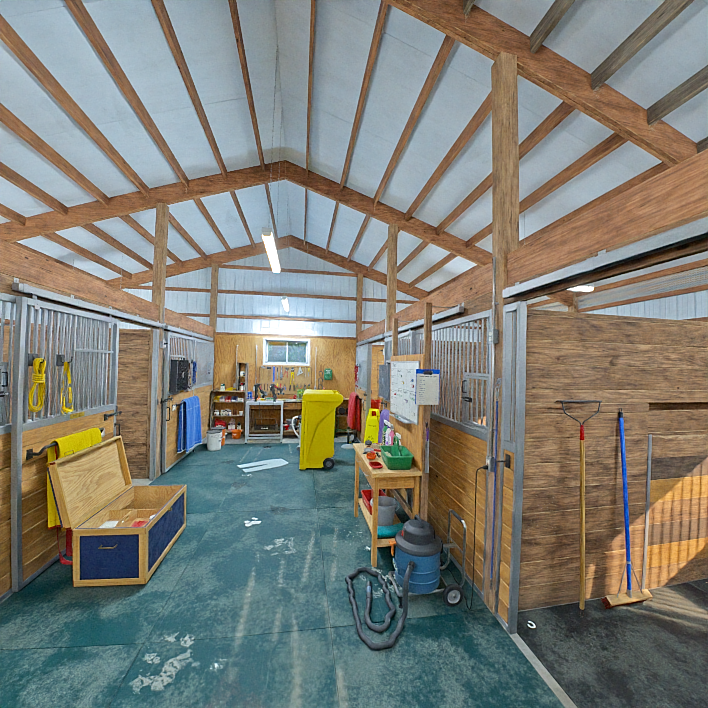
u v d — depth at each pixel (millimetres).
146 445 4690
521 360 2090
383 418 4531
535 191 3912
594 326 2402
